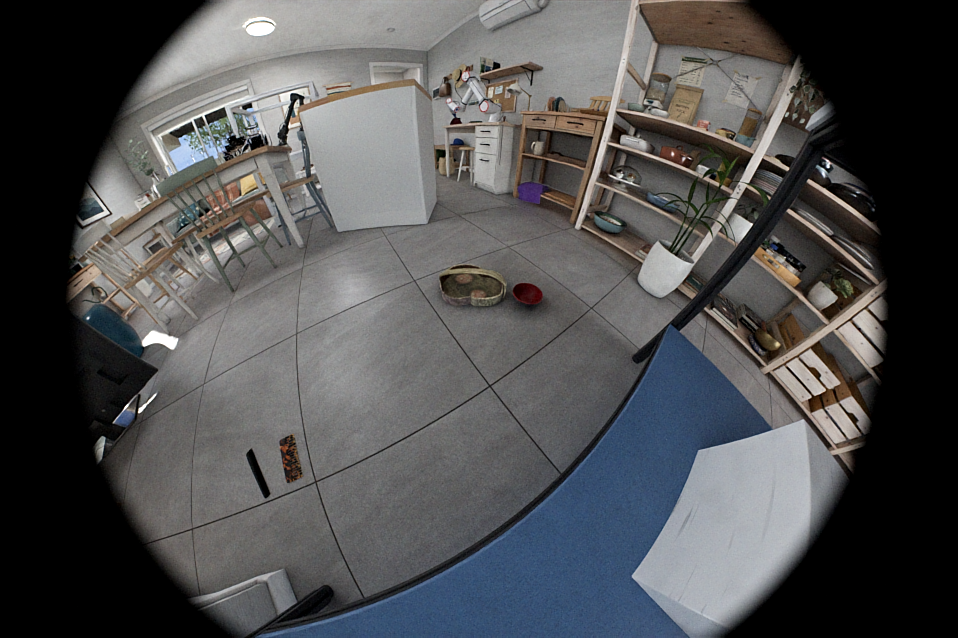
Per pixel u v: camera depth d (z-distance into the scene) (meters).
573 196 1.700
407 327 0.706
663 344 0.407
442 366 0.608
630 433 0.272
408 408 0.510
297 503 0.279
